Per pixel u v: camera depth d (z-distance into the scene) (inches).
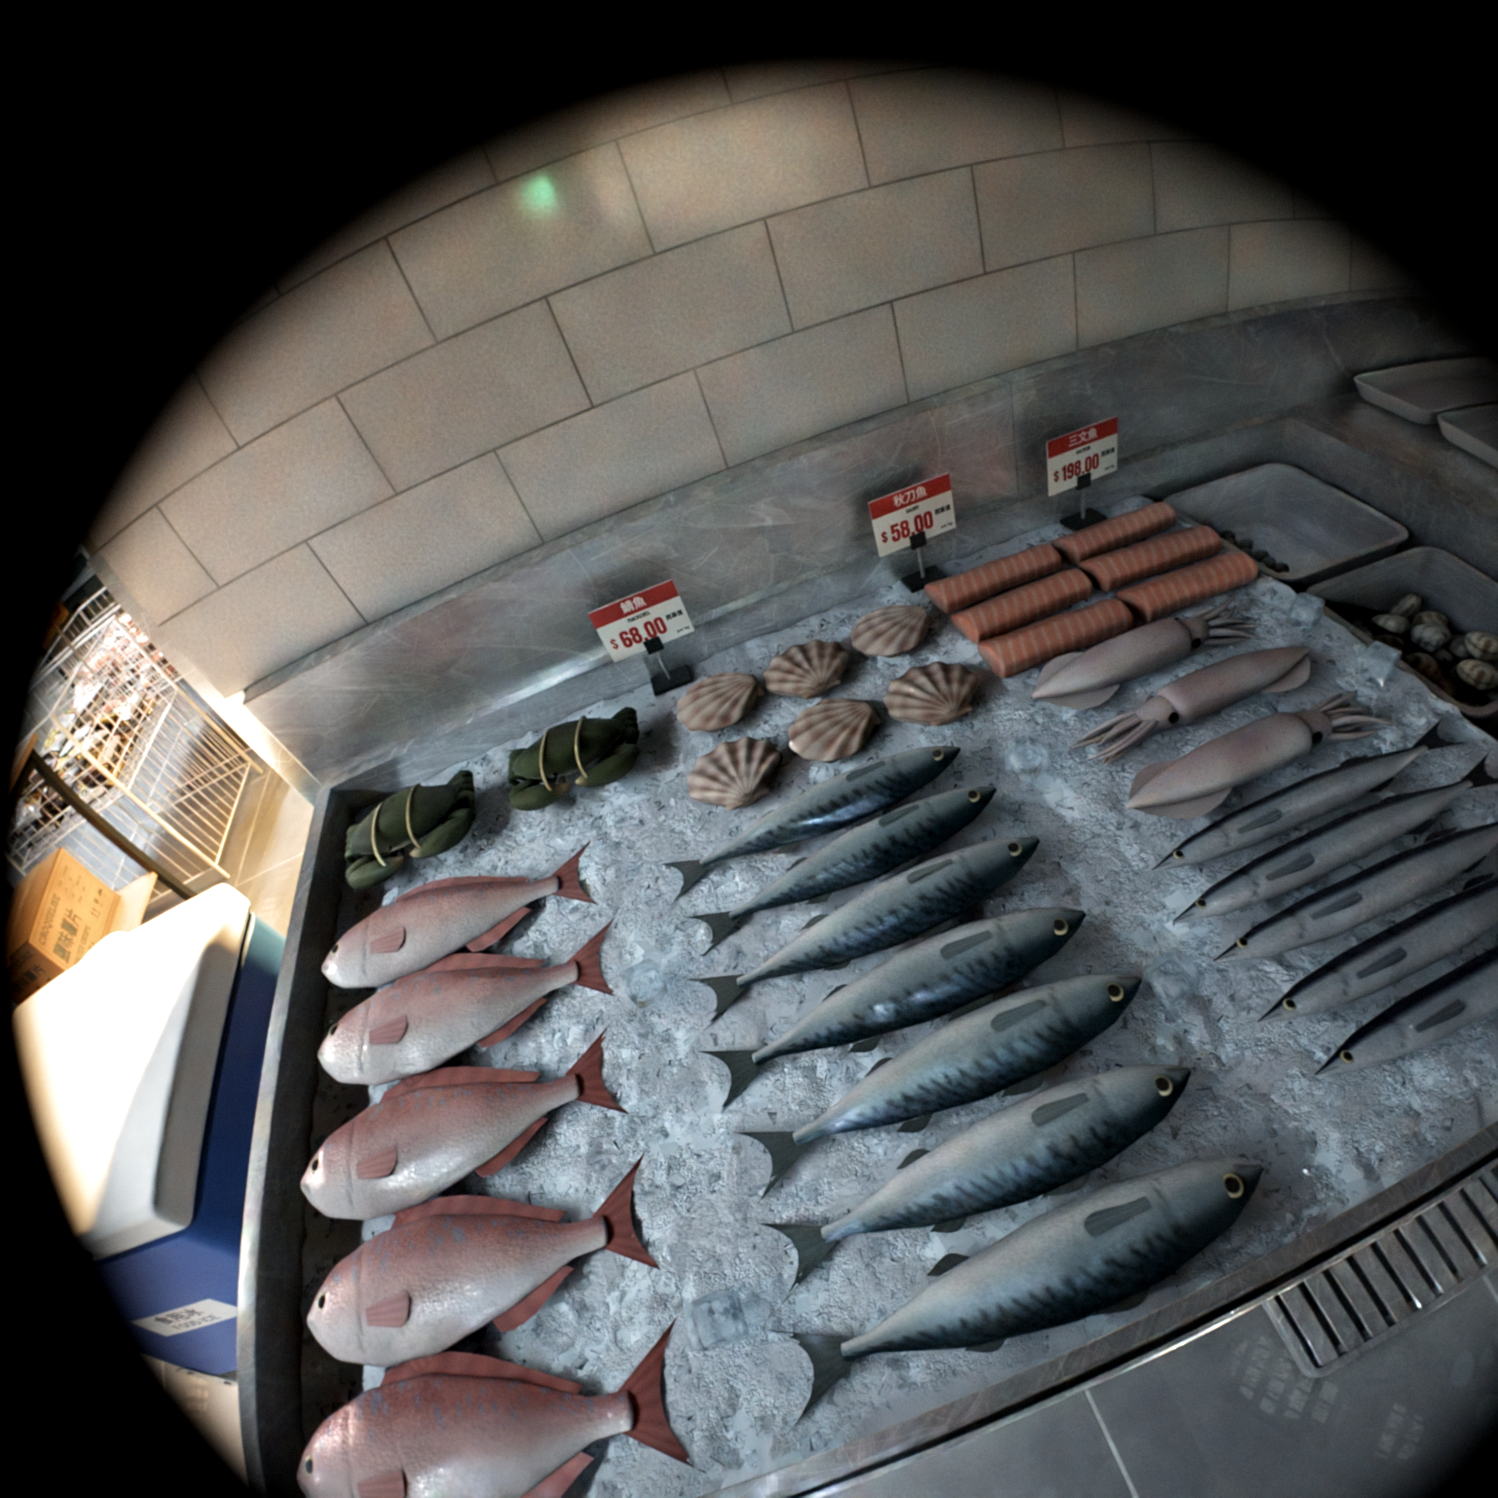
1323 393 31.83
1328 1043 16.46
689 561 29.05
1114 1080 16.02
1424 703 21.75
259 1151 19.29
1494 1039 15.43
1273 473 32.37
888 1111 17.26
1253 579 26.57
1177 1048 17.23
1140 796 20.84
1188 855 19.64
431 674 28.68
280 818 93.89
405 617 26.99
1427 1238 38.28
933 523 29.66
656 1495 13.91
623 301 22.71
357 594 26.56
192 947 27.60
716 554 29.21
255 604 25.28
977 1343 14.11
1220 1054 17.00
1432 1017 15.36
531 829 27.36
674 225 21.46
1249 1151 15.57
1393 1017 15.69
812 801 23.34
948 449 29.01
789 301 24.34
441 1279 16.52
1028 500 31.06
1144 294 27.54
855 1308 15.47
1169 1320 12.68
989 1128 16.18
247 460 21.77
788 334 25.16
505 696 30.53
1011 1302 14.01
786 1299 15.84
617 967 22.48
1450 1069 15.32
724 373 25.49
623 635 28.83
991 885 20.04
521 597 27.78
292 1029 22.32
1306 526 32.24
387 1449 14.09
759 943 21.79
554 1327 16.53
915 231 23.71
